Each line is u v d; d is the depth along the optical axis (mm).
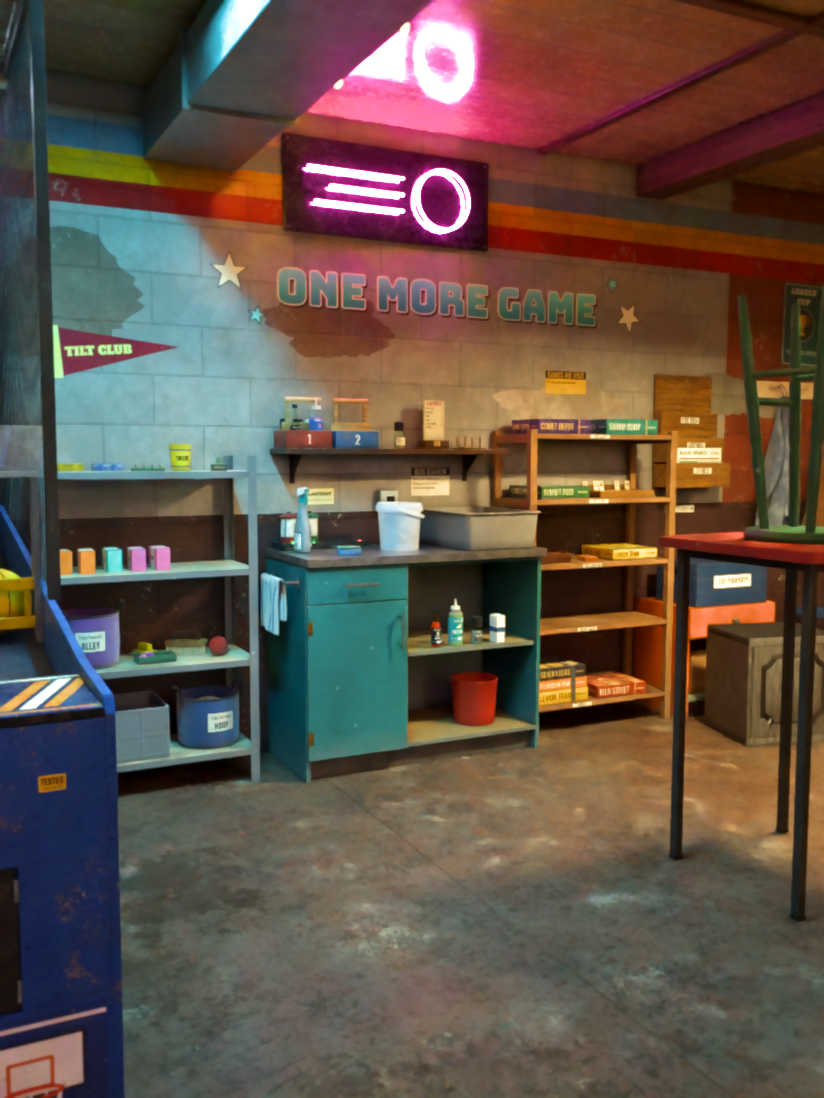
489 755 4414
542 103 4185
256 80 3170
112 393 4043
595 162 4972
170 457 3935
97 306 3990
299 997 2450
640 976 2552
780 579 5762
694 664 5079
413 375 4628
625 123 4436
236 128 3638
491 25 3425
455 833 3507
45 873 1764
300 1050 2233
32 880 1755
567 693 4792
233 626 4303
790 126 4200
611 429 4780
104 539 4076
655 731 4803
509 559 4373
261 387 4314
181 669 3878
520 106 4221
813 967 2600
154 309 4089
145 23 3418
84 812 1785
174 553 4207
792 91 4043
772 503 5499
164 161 4053
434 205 4587
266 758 4363
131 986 2499
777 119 4260
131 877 3138
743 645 4561
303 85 3212
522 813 3704
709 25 3422
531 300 4873
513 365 4860
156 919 2857
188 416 4186
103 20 3395
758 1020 2356
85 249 3953
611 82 3947
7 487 3583
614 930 2798
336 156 4362
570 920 2857
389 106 4225
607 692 4878
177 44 3592
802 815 2825
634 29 3455
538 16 3354
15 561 3215
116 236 4000
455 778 4100
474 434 4796
